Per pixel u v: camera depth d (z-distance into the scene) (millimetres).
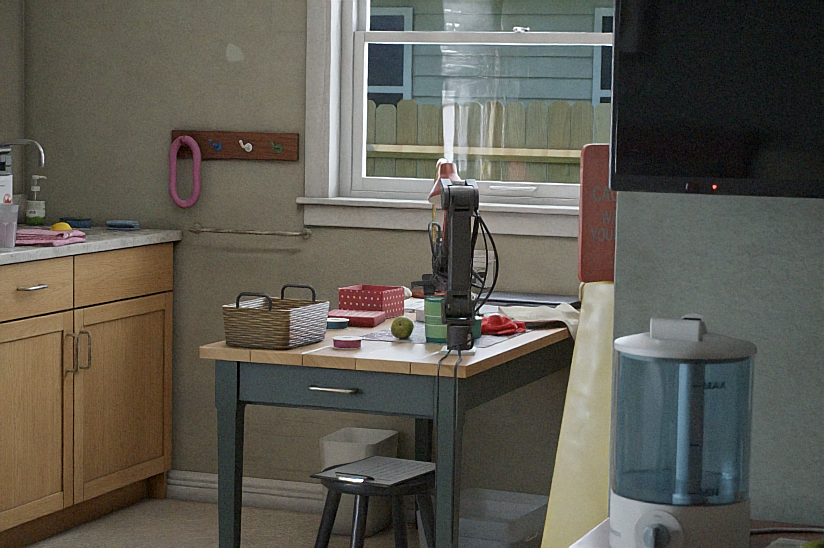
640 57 2742
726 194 2716
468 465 6195
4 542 5752
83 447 6007
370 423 6305
